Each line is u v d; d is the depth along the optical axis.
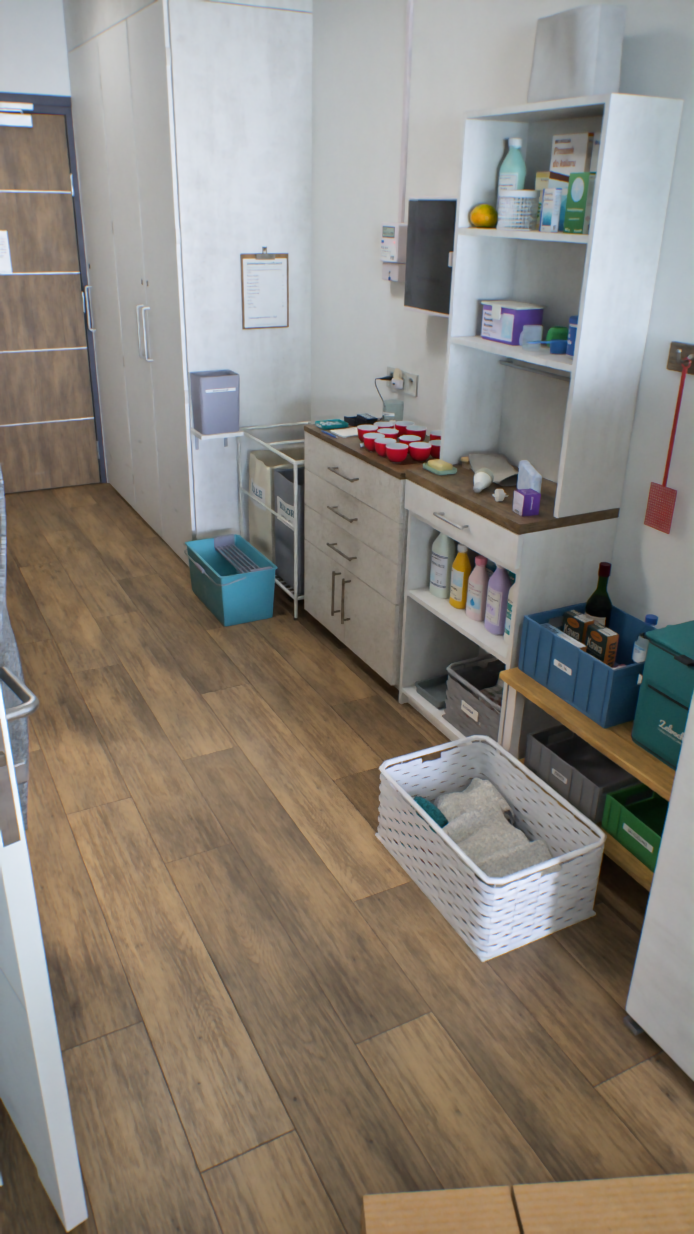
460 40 2.819
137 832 2.575
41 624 3.810
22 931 1.283
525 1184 1.567
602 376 2.344
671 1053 1.859
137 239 4.182
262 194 3.779
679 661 2.000
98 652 3.586
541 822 2.449
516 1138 1.752
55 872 2.418
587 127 2.406
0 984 1.453
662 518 2.380
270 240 3.870
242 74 3.564
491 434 2.974
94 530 4.891
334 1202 1.634
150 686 3.344
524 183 2.555
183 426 4.066
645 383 2.396
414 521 2.966
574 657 2.336
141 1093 1.826
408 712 3.205
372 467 3.086
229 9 3.454
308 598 3.793
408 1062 1.903
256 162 3.718
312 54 3.656
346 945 2.198
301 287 4.015
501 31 2.647
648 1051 1.937
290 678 3.418
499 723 2.748
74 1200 1.552
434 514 2.724
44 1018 1.366
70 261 5.105
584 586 2.620
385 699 3.286
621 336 2.321
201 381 3.816
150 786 2.777
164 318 4.030
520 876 2.079
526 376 2.813
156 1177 1.670
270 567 3.788
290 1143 1.735
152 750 2.958
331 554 3.510
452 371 2.809
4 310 5.046
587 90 2.185
